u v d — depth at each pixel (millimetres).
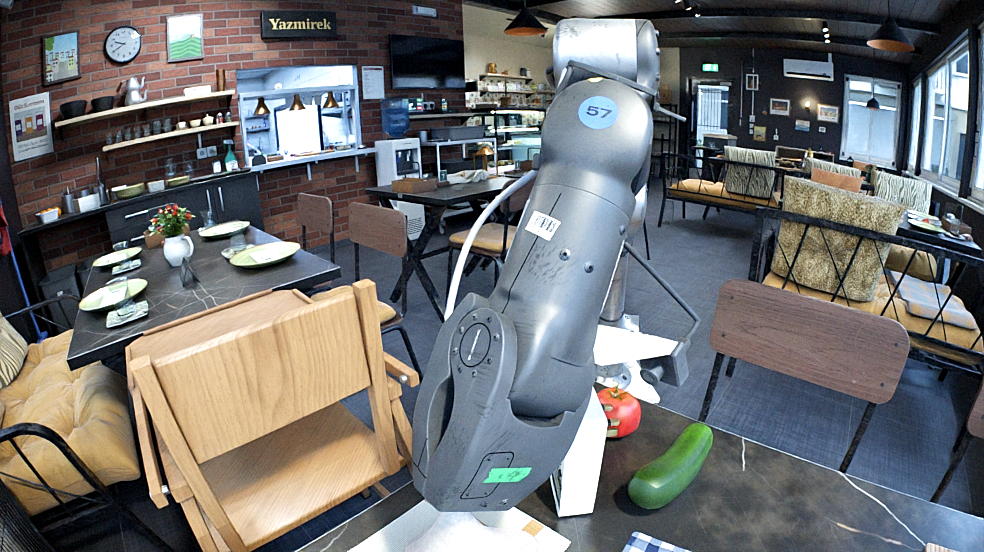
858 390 599
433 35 4103
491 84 7388
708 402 840
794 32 4559
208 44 2614
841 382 623
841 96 5349
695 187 4072
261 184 3304
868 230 1208
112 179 2378
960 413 1216
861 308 1388
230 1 2607
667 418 518
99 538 915
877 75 4750
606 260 237
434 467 230
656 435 490
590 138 233
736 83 6639
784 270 1584
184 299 953
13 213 1740
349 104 5274
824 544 296
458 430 219
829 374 639
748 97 6574
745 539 328
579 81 262
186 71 2561
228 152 2939
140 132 2447
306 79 6974
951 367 1092
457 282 325
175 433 401
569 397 240
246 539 539
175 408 405
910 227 1552
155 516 1067
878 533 284
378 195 2422
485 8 4632
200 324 833
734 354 775
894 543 265
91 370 1039
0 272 1404
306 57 3251
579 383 240
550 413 245
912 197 2204
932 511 278
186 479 421
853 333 600
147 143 2511
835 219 1305
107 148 2143
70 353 671
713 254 3497
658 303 2601
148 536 816
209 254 1343
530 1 4625
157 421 382
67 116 1878
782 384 1696
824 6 3209
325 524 1153
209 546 455
